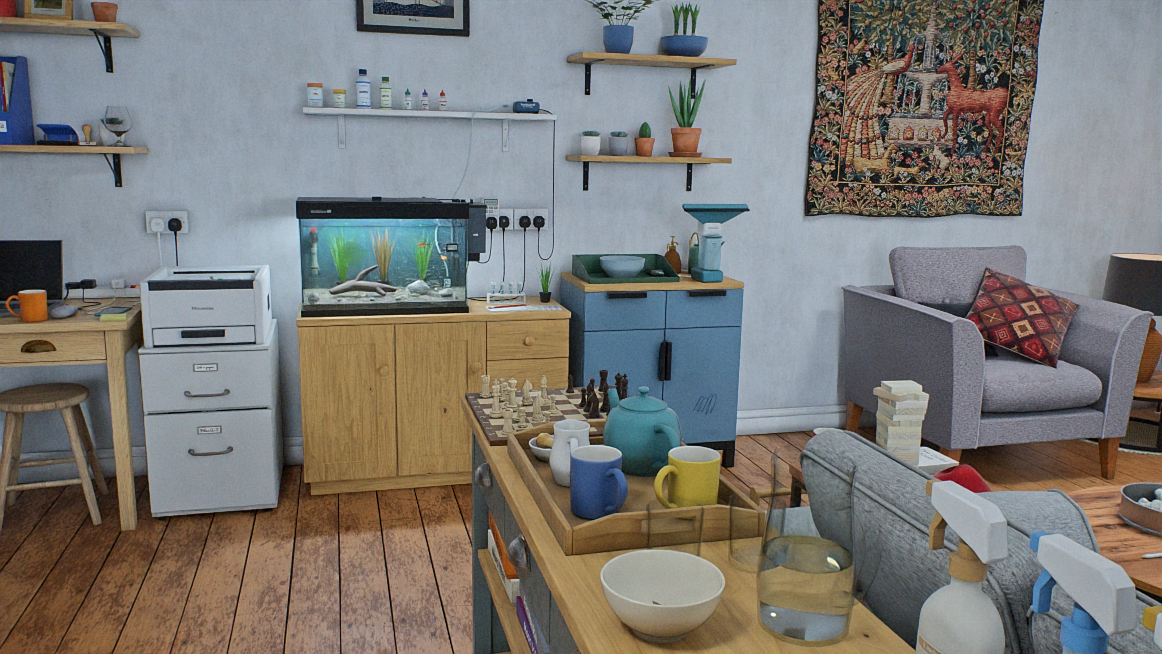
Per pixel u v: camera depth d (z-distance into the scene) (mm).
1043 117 4493
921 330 3704
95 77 3404
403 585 2830
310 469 3458
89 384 3601
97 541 3096
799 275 4313
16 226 3430
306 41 3567
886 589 1374
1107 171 4651
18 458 3338
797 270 4306
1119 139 4633
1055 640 1016
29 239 3450
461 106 3765
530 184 3901
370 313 3437
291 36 3549
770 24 4041
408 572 2917
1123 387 3783
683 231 4121
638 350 3722
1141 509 2386
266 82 3558
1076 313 3974
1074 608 738
